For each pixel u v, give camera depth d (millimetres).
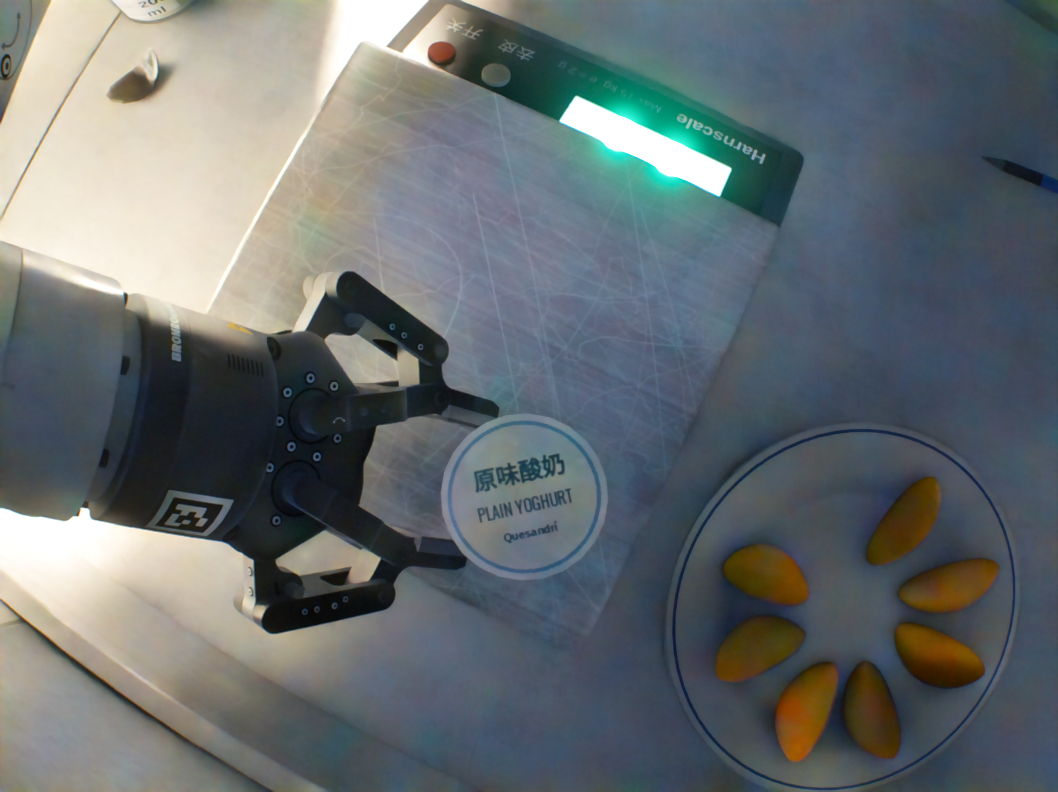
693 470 484
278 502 269
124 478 208
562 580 378
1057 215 506
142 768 316
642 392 390
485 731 462
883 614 462
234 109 517
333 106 411
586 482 323
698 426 487
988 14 528
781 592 443
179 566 476
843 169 509
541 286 397
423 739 462
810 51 521
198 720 368
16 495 190
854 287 499
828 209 506
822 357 493
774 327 495
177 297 500
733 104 516
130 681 370
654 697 465
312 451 278
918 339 494
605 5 526
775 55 521
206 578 475
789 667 459
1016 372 491
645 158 445
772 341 494
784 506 466
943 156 511
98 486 212
